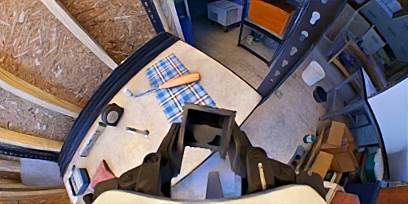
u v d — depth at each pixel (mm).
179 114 318
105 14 275
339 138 460
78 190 225
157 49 405
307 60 1242
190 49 404
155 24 437
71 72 315
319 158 568
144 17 428
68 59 266
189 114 88
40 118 227
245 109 297
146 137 312
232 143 73
